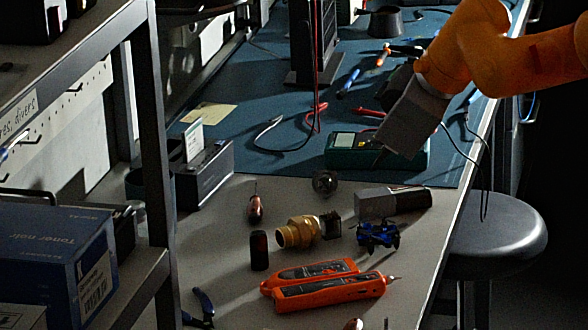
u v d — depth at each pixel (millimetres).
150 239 1642
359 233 2091
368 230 2082
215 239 2140
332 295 1927
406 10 3146
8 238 1468
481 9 1798
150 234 1639
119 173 2383
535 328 3587
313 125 2410
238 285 2003
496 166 3300
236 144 2475
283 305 1910
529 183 4394
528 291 3764
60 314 1438
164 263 1631
